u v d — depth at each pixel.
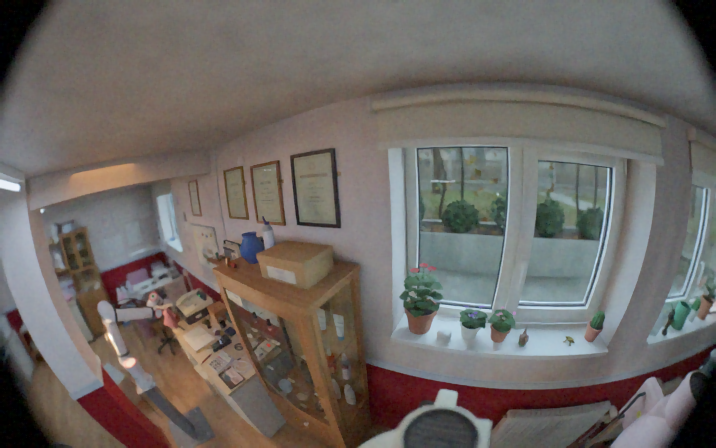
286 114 0.849
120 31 0.094
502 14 0.203
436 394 0.875
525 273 0.700
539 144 0.472
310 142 0.873
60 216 1.080
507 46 0.301
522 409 0.646
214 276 1.725
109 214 2.010
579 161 0.540
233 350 1.232
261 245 0.923
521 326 0.768
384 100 0.640
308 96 0.670
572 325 0.637
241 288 0.740
